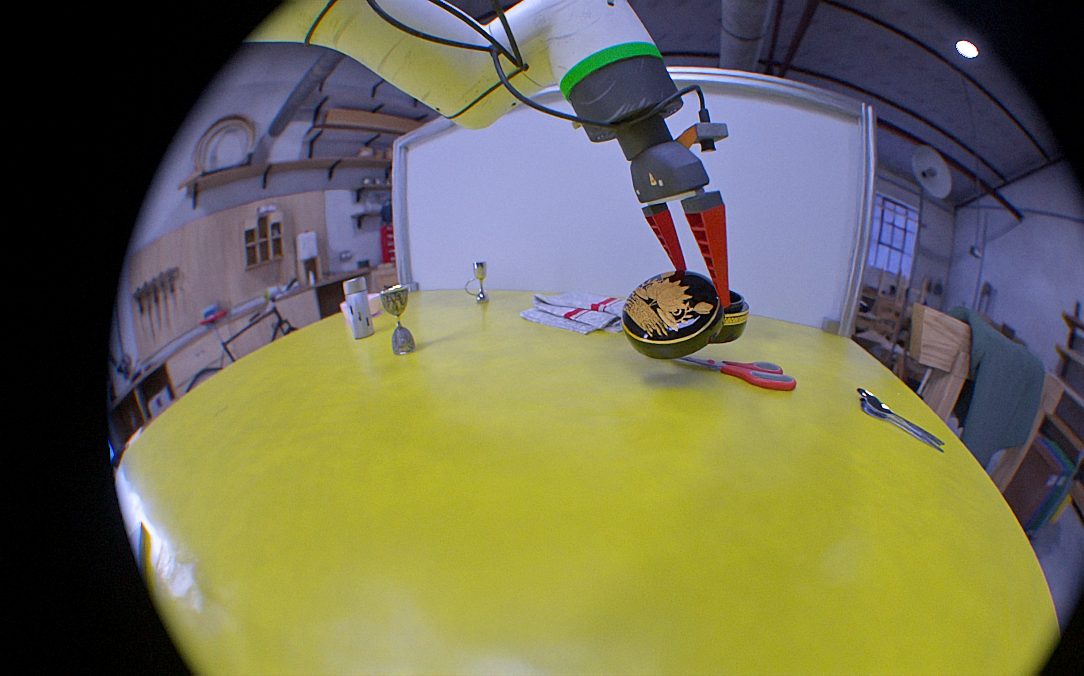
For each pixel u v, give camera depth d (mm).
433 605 111
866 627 94
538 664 96
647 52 148
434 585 121
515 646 102
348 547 125
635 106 176
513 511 175
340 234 2290
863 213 486
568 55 149
